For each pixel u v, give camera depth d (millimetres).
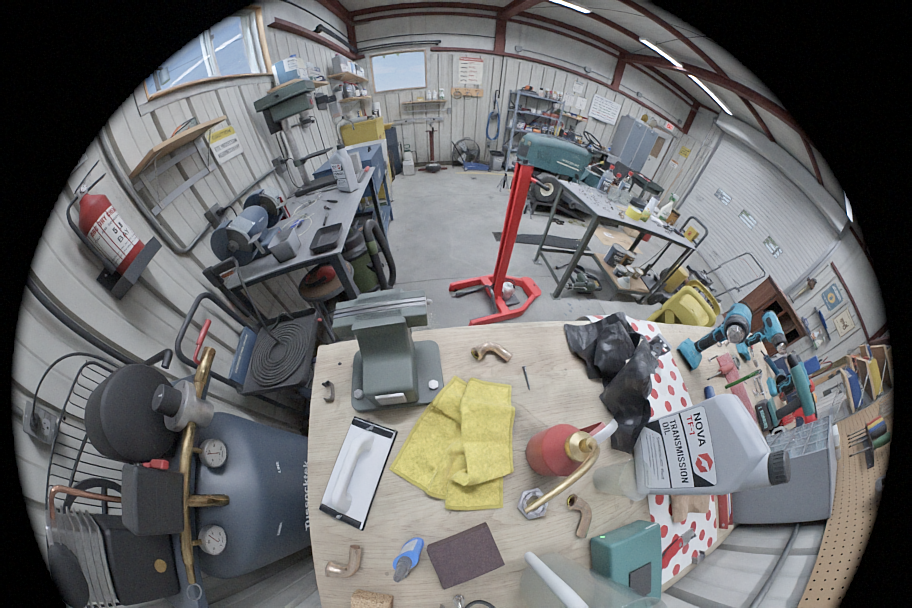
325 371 388
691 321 808
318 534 285
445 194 2388
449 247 1870
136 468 97
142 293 236
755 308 1228
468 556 262
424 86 1536
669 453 250
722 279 2218
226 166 377
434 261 1784
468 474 293
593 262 1895
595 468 329
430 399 356
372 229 1065
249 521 274
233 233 437
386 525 297
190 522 167
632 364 306
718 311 736
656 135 1490
